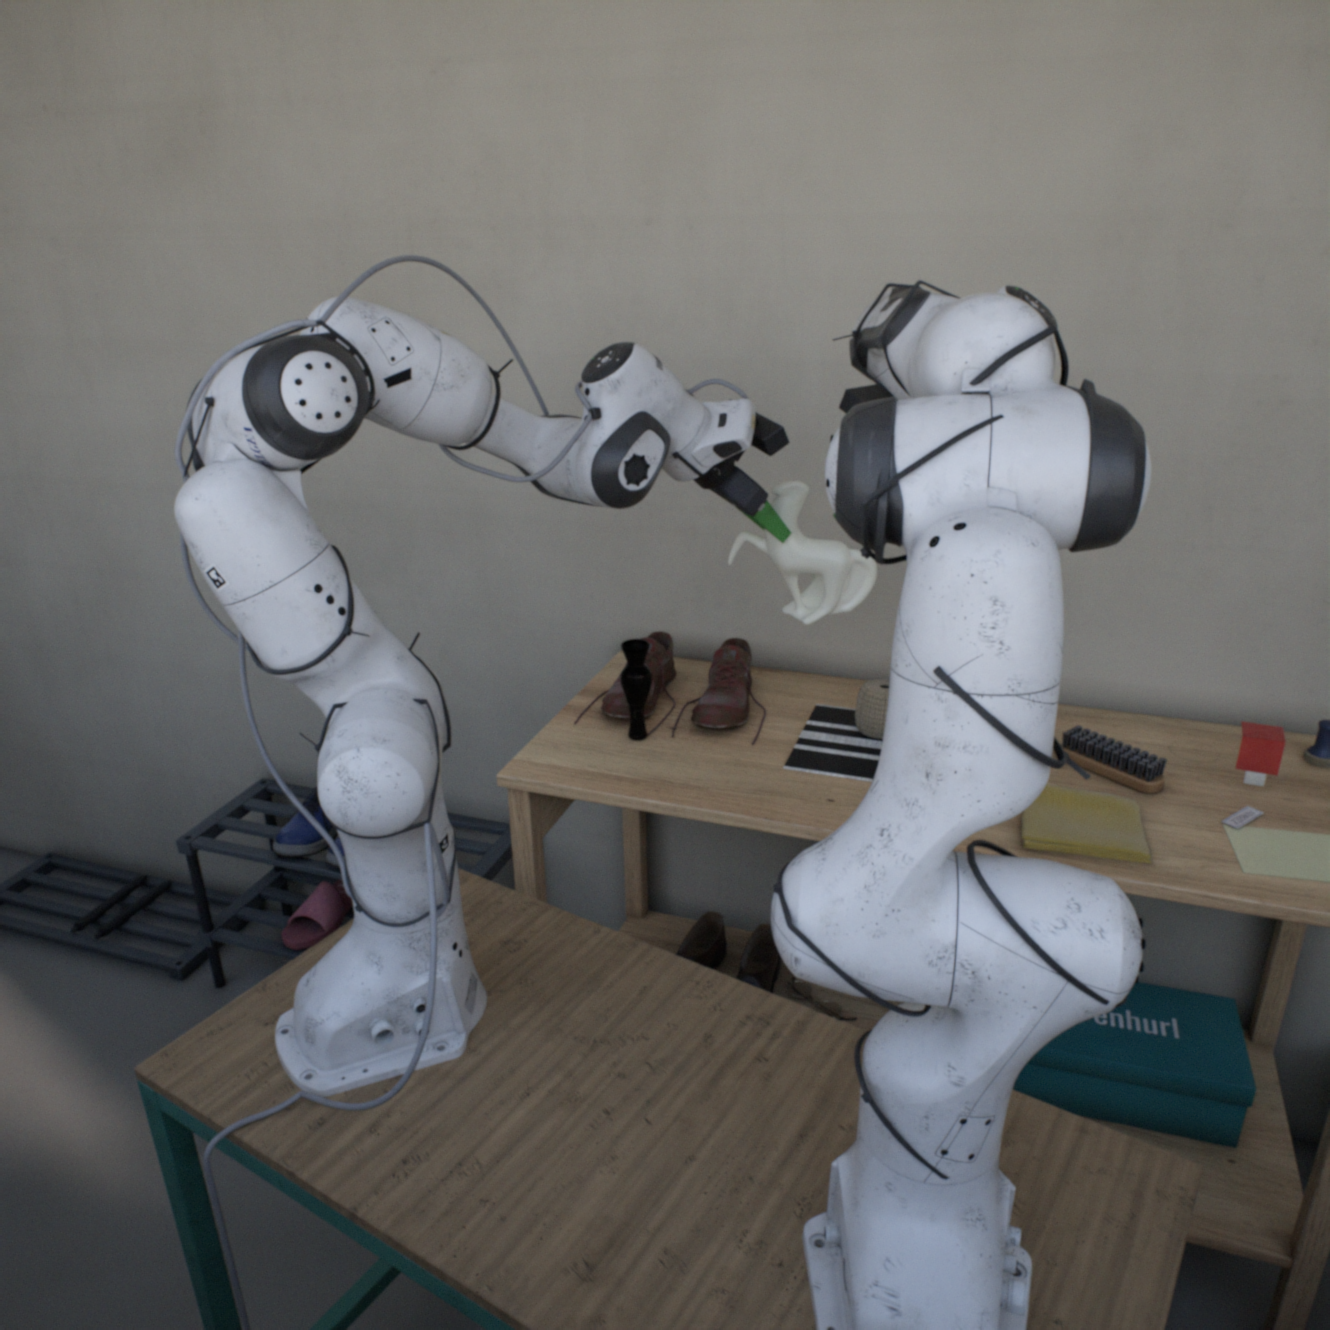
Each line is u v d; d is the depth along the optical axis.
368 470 1.997
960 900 0.748
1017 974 0.735
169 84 1.836
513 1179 1.003
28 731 2.594
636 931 2.087
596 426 1.213
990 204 1.497
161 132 1.875
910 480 0.737
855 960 0.756
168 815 2.542
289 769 2.355
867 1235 0.840
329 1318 1.471
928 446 0.737
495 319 1.245
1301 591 1.553
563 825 2.162
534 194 1.701
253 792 2.315
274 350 0.909
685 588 1.874
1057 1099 1.658
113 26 1.829
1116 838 1.345
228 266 1.932
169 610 2.294
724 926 2.097
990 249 1.518
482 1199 0.983
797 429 1.705
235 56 1.778
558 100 1.635
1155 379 1.512
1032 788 0.715
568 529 1.906
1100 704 1.711
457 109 1.691
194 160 1.874
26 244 2.058
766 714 1.708
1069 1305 0.882
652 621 1.920
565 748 1.614
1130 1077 1.600
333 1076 1.111
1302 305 1.422
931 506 0.731
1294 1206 1.505
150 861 2.627
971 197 1.502
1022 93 1.435
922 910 0.742
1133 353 1.508
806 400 1.683
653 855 2.116
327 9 1.699
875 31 1.464
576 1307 0.887
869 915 0.746
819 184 1.559
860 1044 0.865
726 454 1.283
